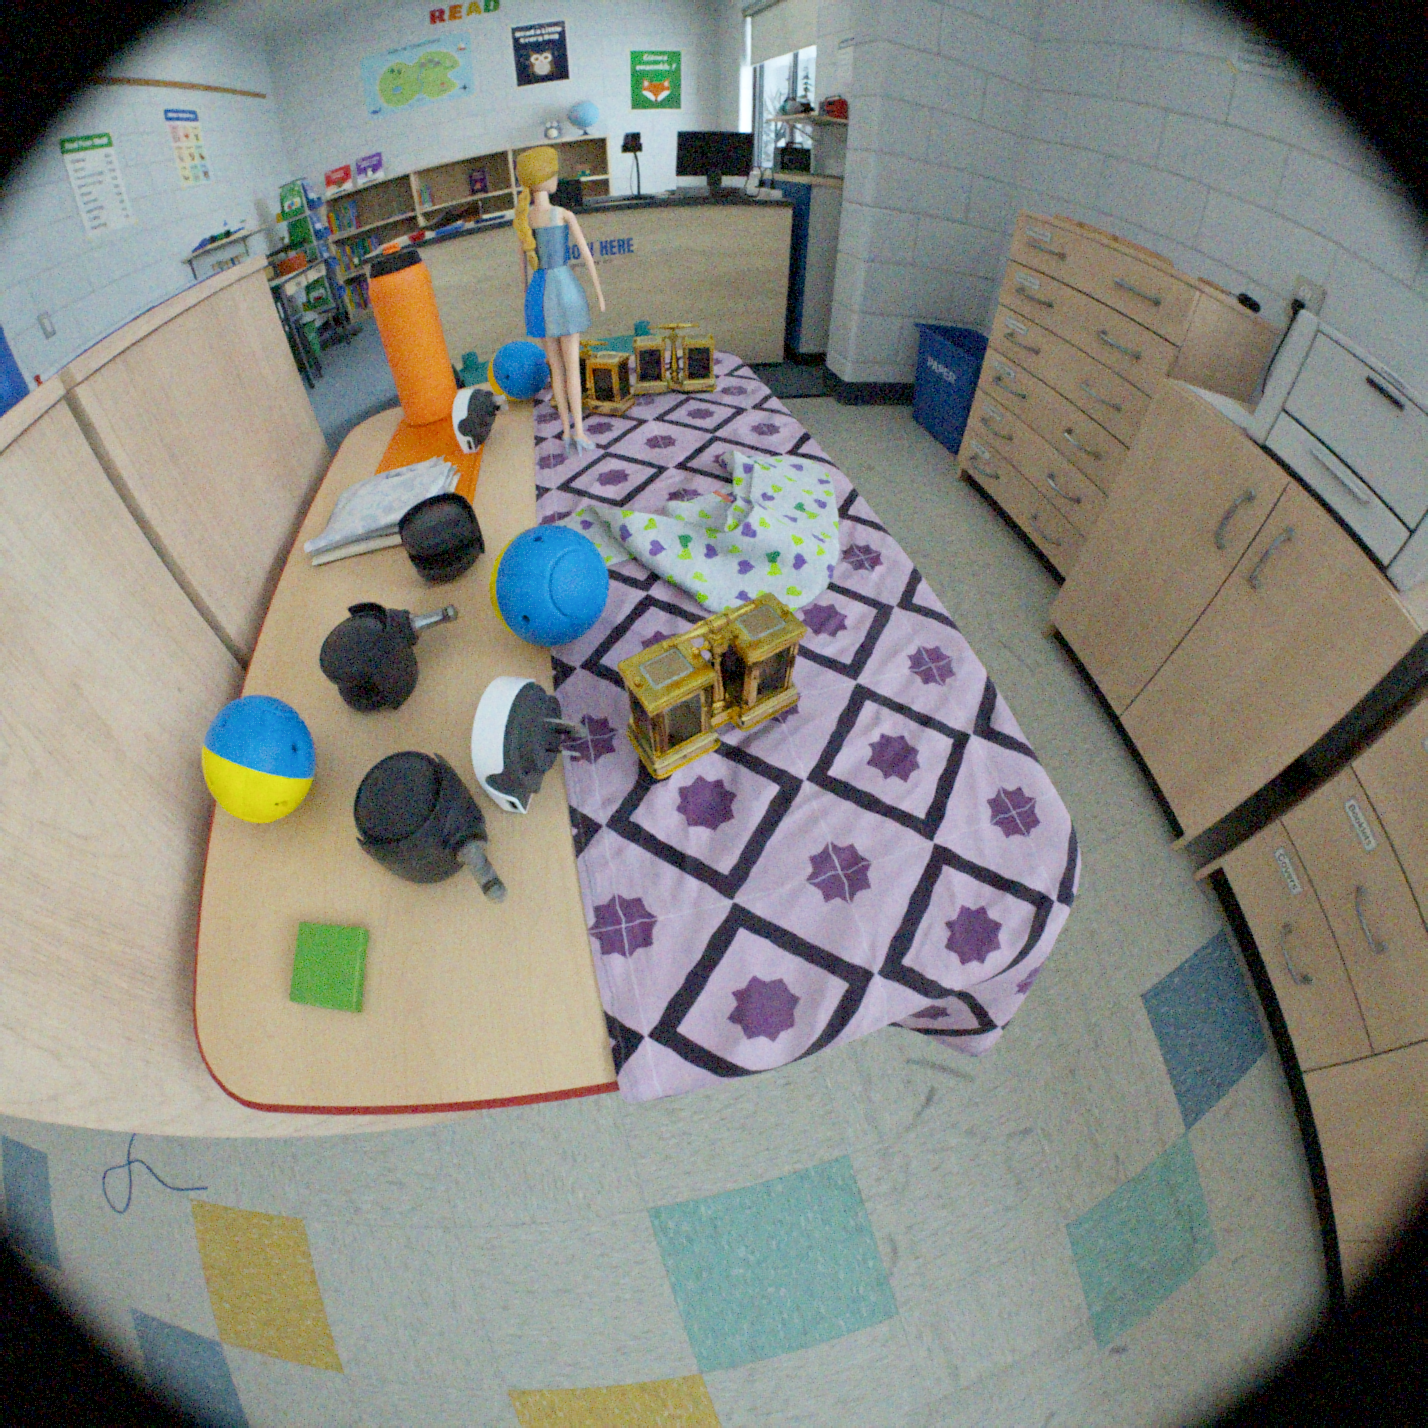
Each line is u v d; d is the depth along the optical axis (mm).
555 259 339
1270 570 559
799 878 272
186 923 269
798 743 318
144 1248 349
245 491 428
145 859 245
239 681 405
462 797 262
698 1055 221
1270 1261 319
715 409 562
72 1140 421
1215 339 662
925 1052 720
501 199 3205
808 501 445
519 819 291
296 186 2017
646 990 240
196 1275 362
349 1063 208
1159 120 574
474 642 365
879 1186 601
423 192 2779
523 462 504
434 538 365
